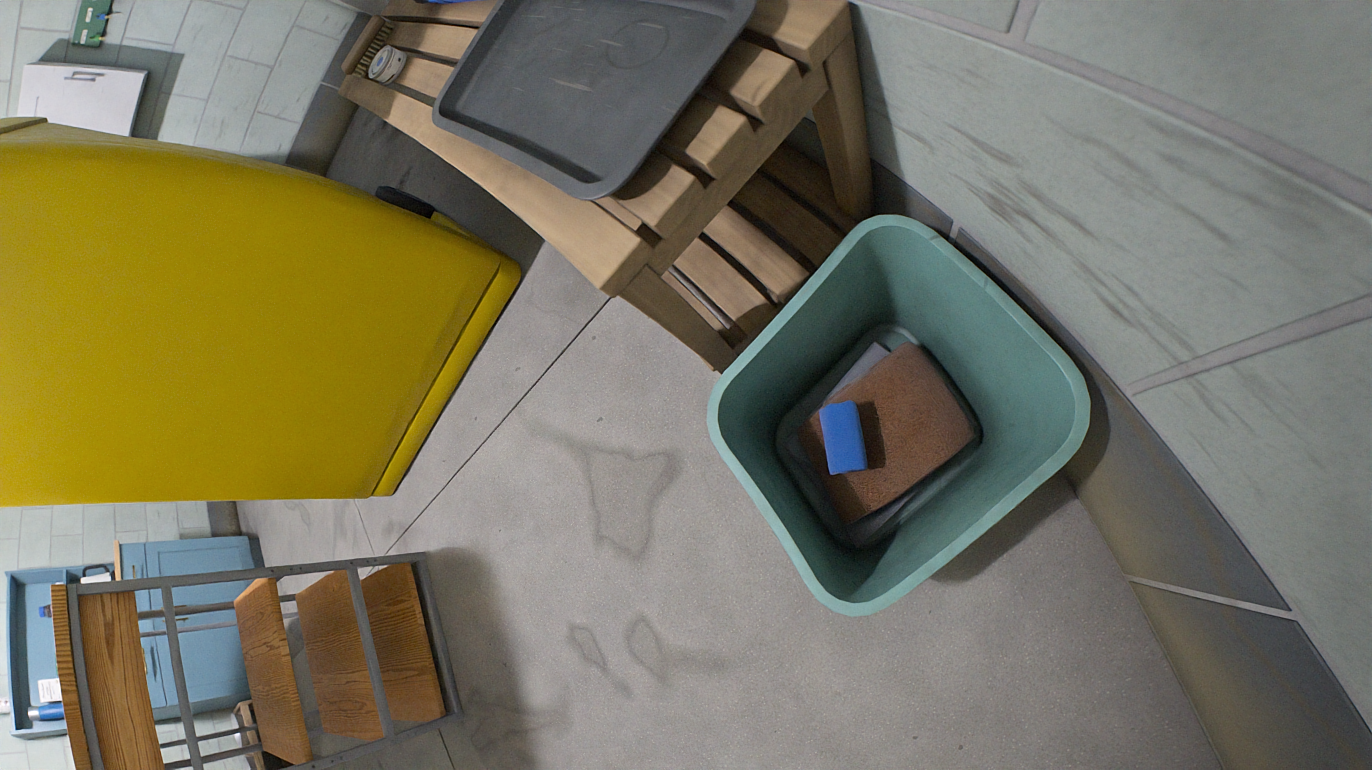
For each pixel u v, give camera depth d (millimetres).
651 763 730
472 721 1172
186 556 2397
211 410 901
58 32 670
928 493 335
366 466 1262
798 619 518
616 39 229
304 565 1097
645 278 326
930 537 265
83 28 703
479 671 1143
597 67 258
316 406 1016
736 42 152
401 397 1099
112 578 2151
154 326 694
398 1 493
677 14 173
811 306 326
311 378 946
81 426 775
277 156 1611
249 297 734
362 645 1136
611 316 759
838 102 148
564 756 911
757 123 189
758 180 377
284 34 1075
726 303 471
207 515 3039
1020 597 212
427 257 802
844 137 179
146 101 1124
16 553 2179
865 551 417
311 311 811
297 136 1550
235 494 1138
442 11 408
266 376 893
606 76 254
